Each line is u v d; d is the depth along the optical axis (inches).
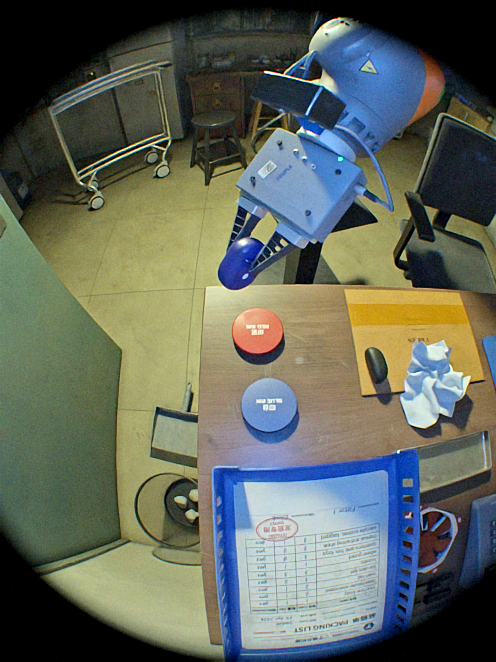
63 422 29.15
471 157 28.31
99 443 37.59
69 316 32.88
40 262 25.78
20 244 21.61
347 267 59.59
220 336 20.81
